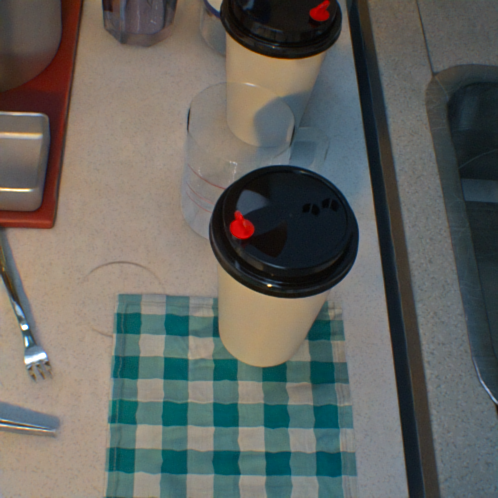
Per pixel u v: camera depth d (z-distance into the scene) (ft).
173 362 2.172
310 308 1.964
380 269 2.399
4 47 2.432
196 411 2.108
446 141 2.677
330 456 2.083
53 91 2.584
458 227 2.499
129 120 2.595
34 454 2.008
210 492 2.003
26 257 2.298
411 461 2.308
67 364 2.144
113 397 2.103
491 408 2.200
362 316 2.310
